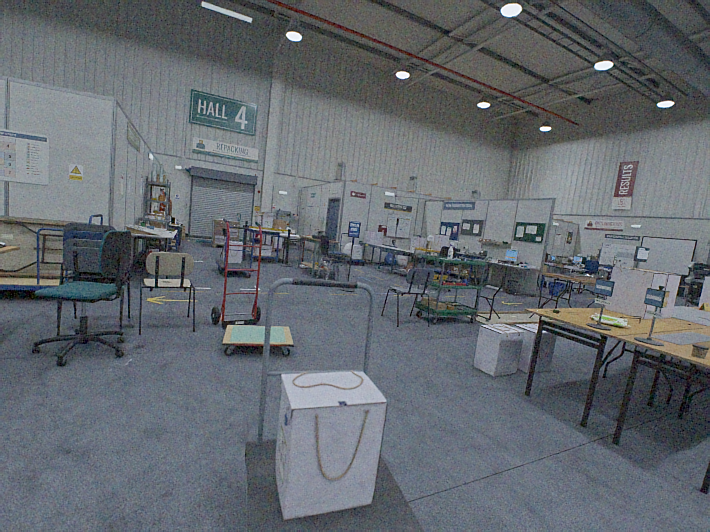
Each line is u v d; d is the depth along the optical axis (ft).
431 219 41.112
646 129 48.402
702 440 7.725
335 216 39.704
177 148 44.008
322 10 40.632
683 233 44.075
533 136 65.326
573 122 56.558
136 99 41.165
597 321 8.530
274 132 47.556
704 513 5.361
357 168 55.381
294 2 36.312
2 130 12.519
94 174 14.068
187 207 45.581
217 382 8.027
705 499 5.703
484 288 29.772
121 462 5.147
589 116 55.867
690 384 8.578
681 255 43.351
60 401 6.454
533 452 6.676
